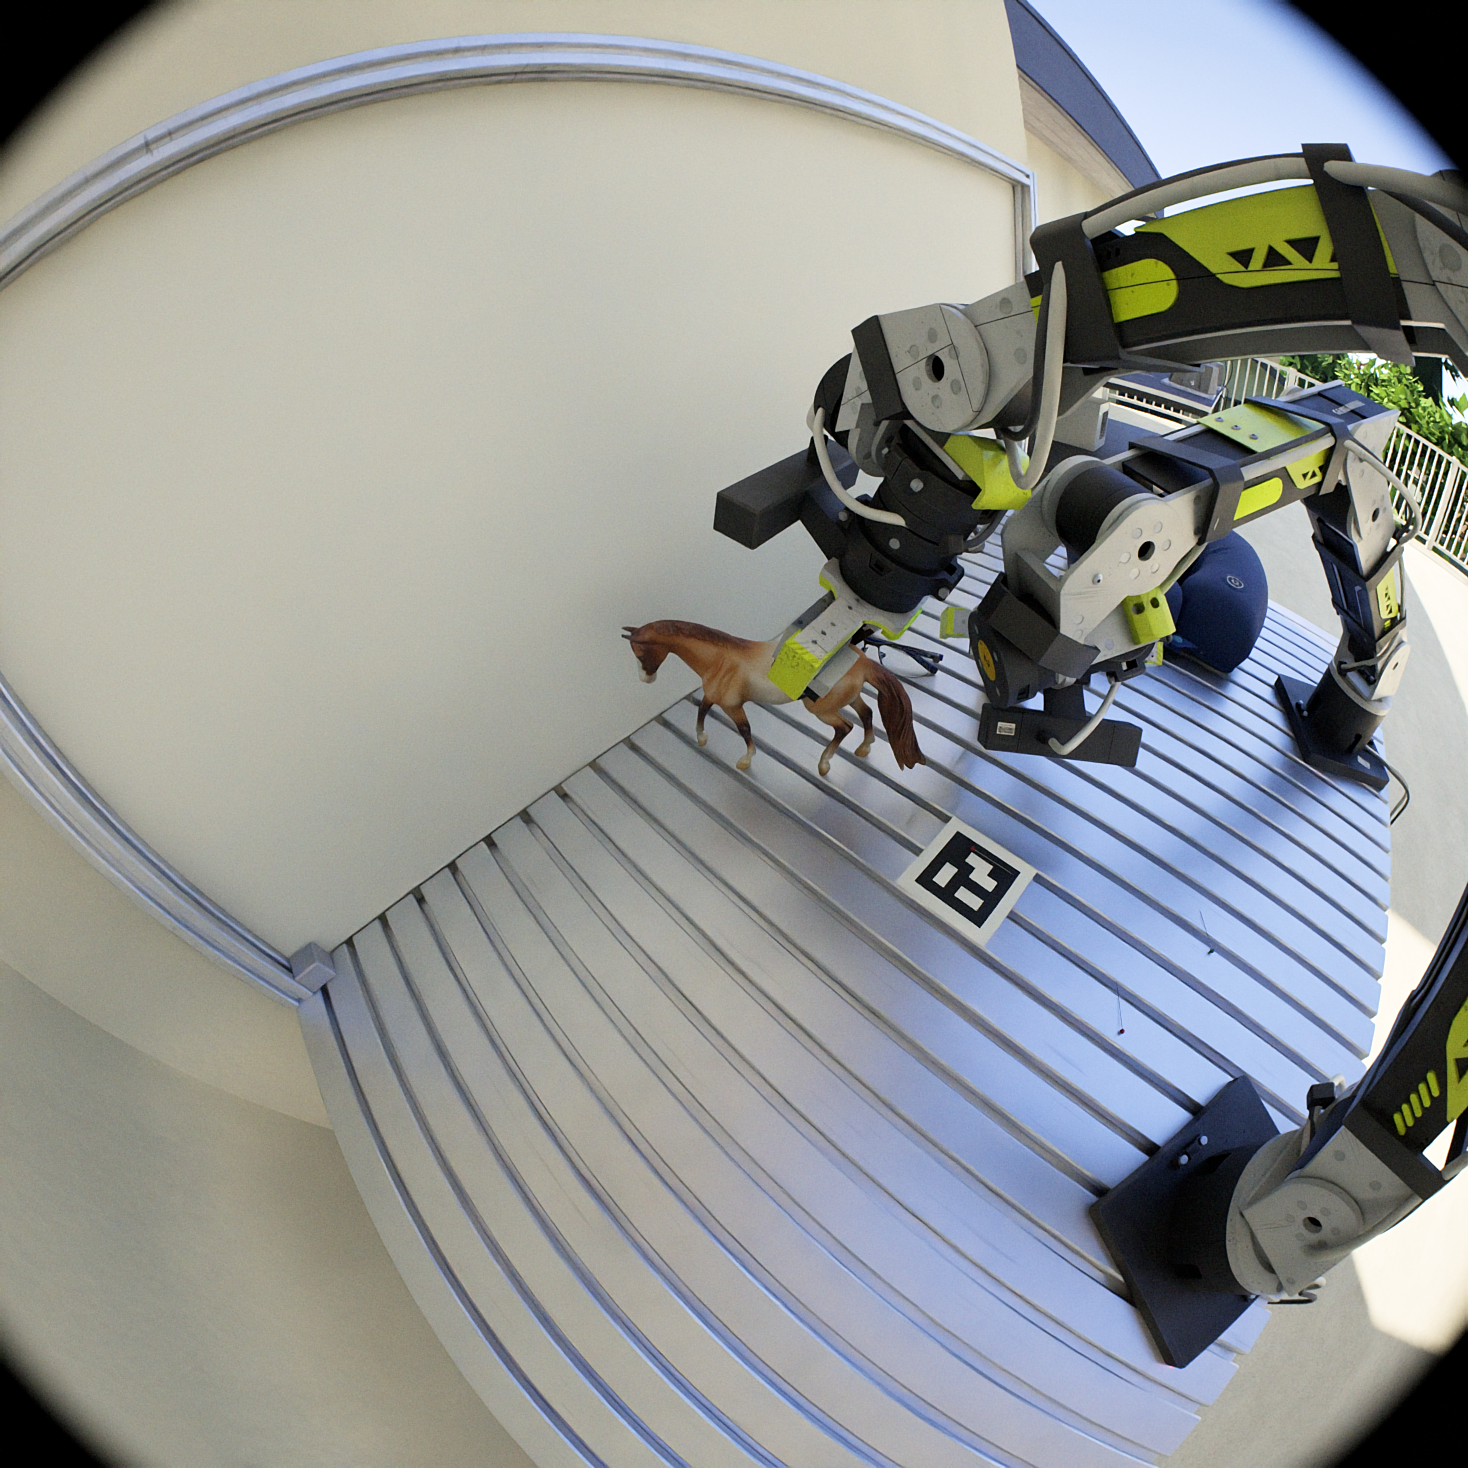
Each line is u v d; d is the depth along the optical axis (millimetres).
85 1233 96
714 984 352
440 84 131
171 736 240
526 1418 152
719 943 373
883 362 201
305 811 335
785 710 529
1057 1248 201
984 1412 131
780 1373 174
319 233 162
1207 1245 132
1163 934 310
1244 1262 104
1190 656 505
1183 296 78
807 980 345
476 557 346
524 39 124
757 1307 205
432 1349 311
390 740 363
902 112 286
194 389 166
